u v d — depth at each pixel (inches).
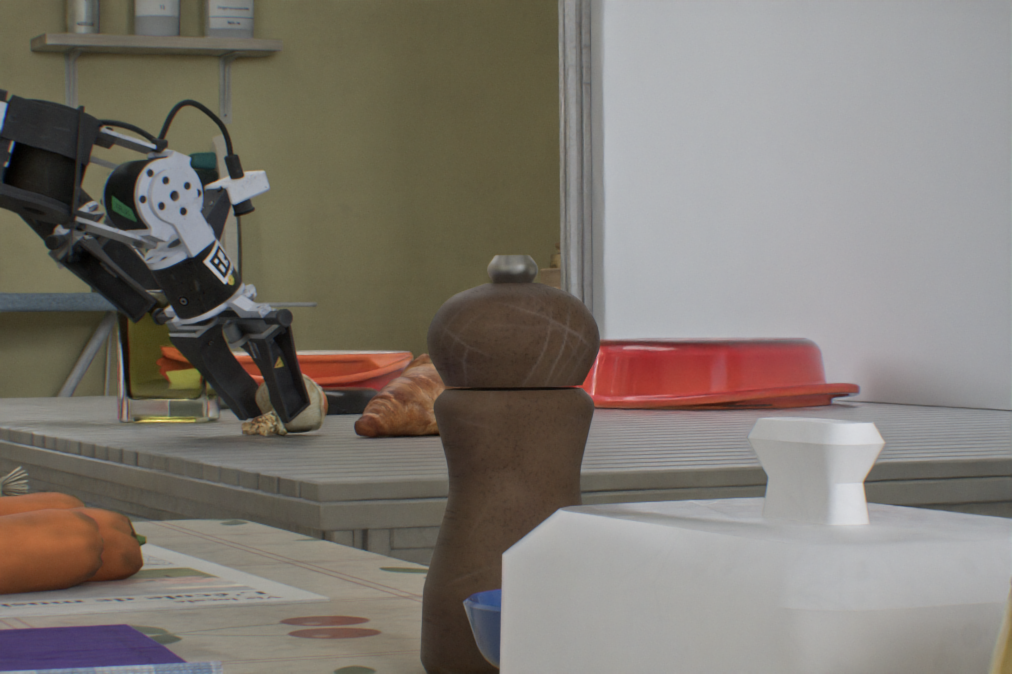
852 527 21.32
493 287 31.14
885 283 106.16
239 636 35.16
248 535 50.60
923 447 74.42
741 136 116.99
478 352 30.67
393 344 199.61
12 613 37.64
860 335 107.98
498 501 30.84
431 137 200.51
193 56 193.96
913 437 79.88
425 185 200.38
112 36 186.64
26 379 189.89
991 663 16.13
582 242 131.16
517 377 30.73
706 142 120.02
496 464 30.83
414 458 71.52
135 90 192.47
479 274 201.98
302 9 196.84
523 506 30.82
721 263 118.86
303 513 63.11
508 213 202.76
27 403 114.36
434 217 200.66
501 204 202.56
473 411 30.76
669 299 123.60
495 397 30.74
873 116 106.83
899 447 74.53
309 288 197.25
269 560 45.60
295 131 196.74
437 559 31.23
